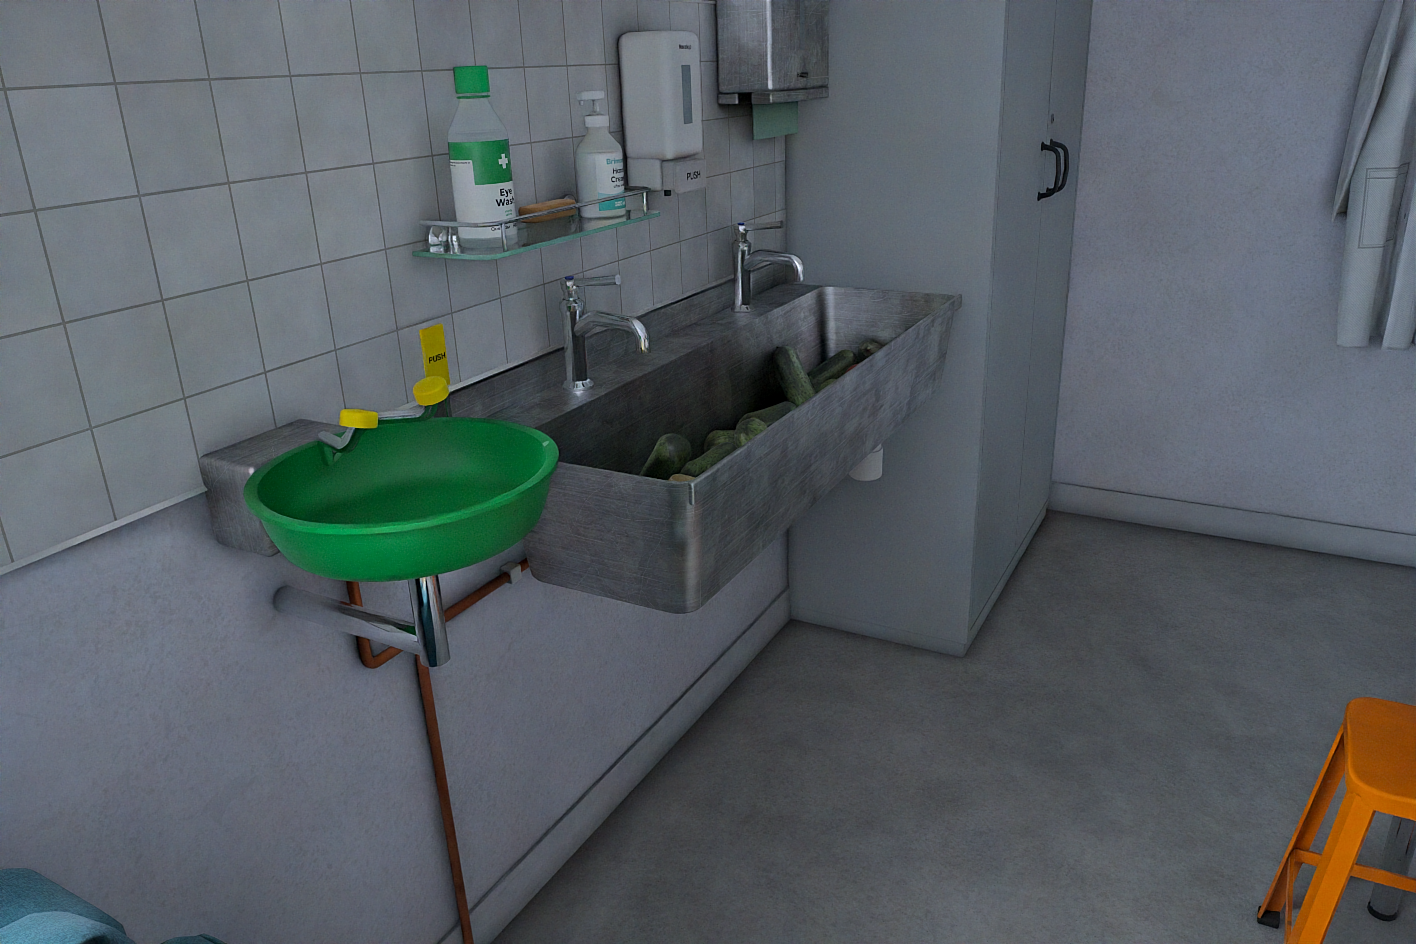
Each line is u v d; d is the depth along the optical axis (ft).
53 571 3.134
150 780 3.534
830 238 7.216
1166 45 8.514
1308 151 8.286
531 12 4.631
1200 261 8.951
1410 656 7.625
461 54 4.290
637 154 5.363
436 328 3.680
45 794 3.208
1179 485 9.687
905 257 7.005
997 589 8.514
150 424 3.316
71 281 3.024
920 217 6.862
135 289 3.203
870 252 7.111
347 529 2.884
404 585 4.507
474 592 4.858
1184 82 8.544
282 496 3.409
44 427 3.018
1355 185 7.871
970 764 6.674
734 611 7.581
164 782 3.585
